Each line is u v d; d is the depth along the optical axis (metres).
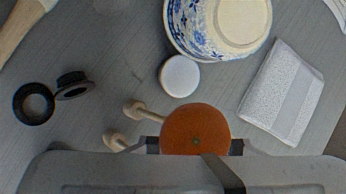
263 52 0.508
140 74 0.366
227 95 0.463
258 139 0.510
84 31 0.314
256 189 0.193
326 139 0.634
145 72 0.371
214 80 0.446
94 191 0.154
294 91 0.537
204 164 0.202
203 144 0.234
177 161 0.198
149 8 0.369
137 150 0.217
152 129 0.381
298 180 0.206
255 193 0.188
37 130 0.280
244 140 0.266
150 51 0.374
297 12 0.556
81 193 0.150
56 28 0.291
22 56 0.266
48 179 0.148
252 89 0.484
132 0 0.352
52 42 0.289
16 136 0.264
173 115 0.235
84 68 0.316
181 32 0.350
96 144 0.329
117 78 0.346
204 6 0.322
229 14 0.337
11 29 0.237
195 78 0.398
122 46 0.348
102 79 0.332
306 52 0.579
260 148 0.514
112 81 0.341
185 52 0.384
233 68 0.468
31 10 0.247
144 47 0.368
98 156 0.181
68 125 0.305
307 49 0.580
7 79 0.256
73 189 0.151
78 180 0.155
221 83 0.454
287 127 0.529
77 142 0.313
